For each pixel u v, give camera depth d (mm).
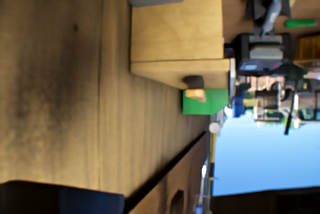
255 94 5552
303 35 612
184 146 804
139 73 360
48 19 189
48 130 195
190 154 810
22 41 164
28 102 173
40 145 185
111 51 304
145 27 344
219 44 312
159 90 513
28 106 173
